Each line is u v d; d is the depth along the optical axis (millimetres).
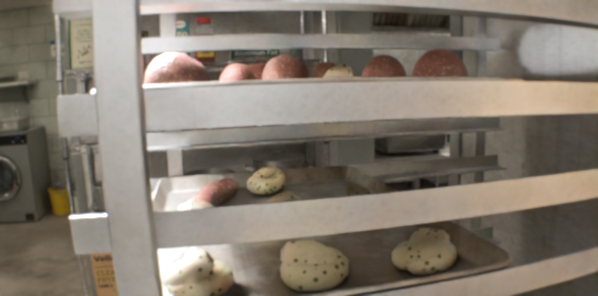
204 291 345
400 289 328
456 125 835
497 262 382
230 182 671
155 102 267
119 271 253
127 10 231
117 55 234
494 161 868
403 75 472
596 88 341
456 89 310
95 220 270
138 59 241
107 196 245
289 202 296
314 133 776
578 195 353
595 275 689
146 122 268
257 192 681
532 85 324
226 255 458
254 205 291
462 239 441
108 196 245
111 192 245
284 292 375
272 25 2429
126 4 231
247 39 726
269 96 282
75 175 2318
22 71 4431
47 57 4476
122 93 238
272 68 444
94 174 2345
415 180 2898
